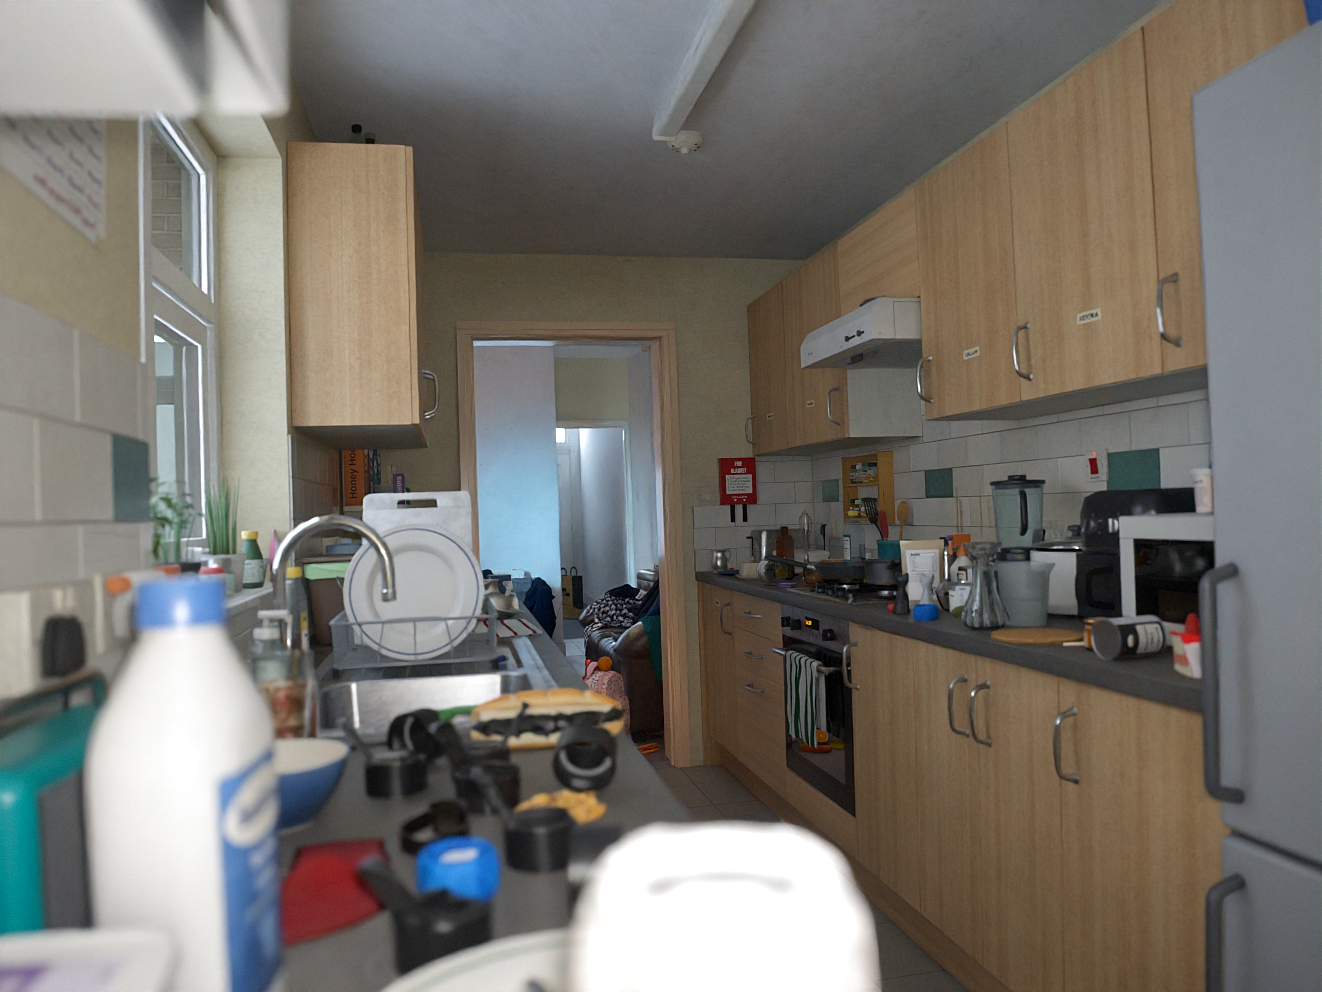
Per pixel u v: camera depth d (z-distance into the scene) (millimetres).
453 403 4254
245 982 506
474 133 2929
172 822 480
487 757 1058
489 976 537
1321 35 1127
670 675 4487
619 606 6279
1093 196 2063
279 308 2280
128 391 1128
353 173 2389
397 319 2406
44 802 581
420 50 2382
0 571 788
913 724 2413
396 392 2403
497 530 7907
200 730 495
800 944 247
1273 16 1574
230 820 501
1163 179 1853
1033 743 1901
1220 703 1334
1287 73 1180
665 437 4453
